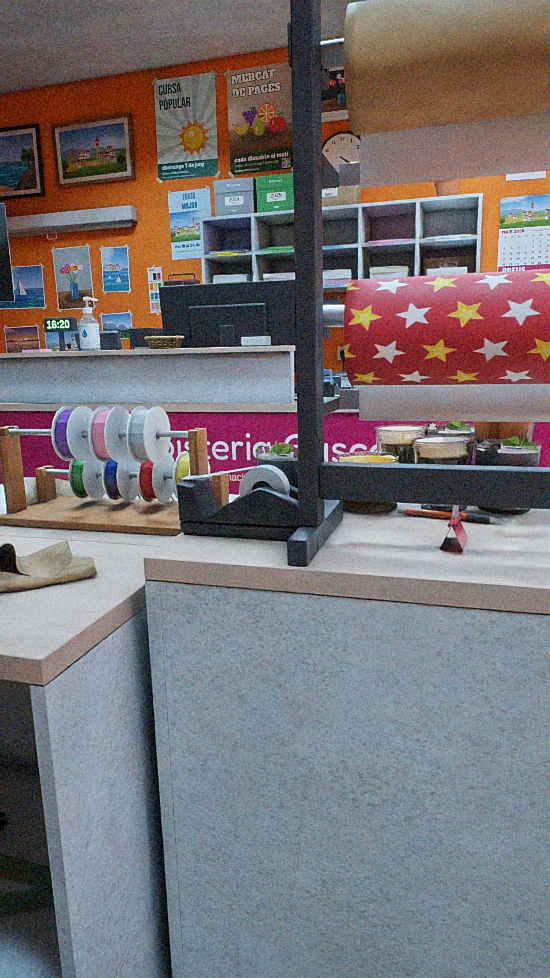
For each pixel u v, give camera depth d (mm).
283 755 732
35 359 2424
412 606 651
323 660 693
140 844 800
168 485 1130
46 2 3321
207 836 788
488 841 681
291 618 693
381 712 686
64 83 4308
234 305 2326
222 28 3631
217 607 717
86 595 754
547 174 3613
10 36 3664
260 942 798
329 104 3854
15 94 4424
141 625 781
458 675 653
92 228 4404
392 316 653
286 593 689
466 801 679
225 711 742
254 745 741
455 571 658
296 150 644
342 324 709
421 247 3725
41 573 821
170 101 4129
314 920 767
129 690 759
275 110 3957
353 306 666
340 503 844
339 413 2113
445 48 590
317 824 738
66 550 848
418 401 756
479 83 598
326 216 3842
